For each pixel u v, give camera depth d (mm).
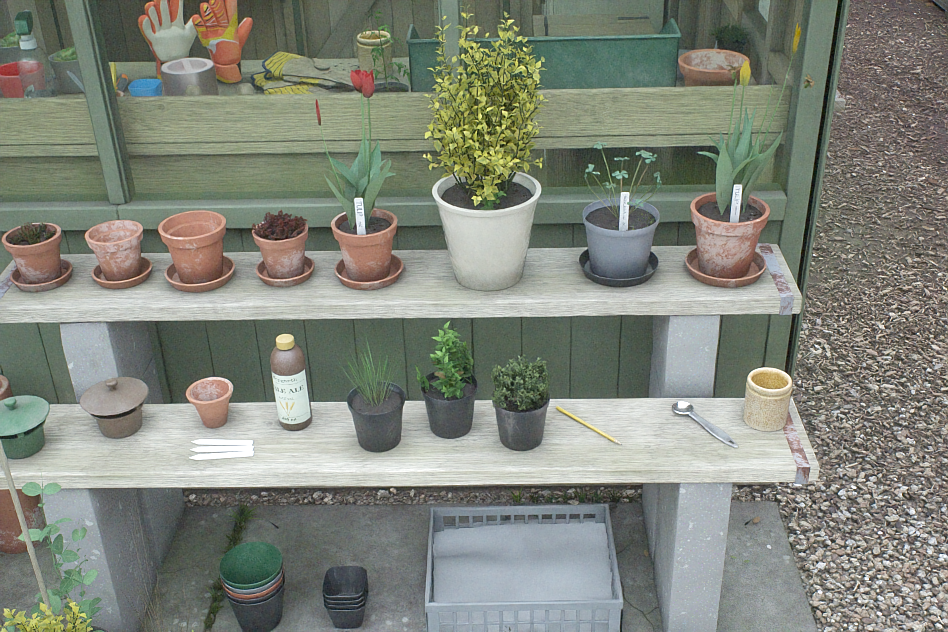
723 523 2088
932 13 6113
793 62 2413
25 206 2342
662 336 2244
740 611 2354
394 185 2327
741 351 2516
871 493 2687
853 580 2438
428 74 2409
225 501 2712
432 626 2257
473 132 1944
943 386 3044
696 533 2101
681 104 2293
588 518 2530
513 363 2024
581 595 2383
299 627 2347
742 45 2659
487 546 2478
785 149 2308
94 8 2164
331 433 2131
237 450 2090
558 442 2088
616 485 2740
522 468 2024
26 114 2333
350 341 2523
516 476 2031
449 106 2069
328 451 2083
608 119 2313
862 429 2893
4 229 2359
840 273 3627
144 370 2399
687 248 2291
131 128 2344
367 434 2049
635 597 2394
